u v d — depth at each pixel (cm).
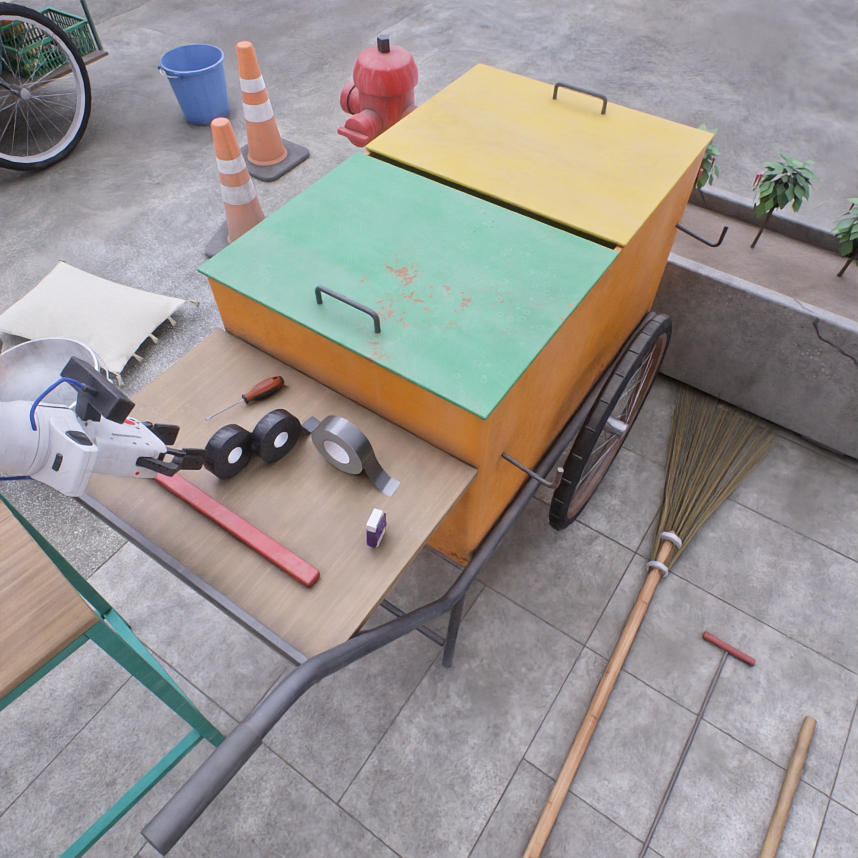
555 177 131.3
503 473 121.4
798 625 159.2
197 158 284.2
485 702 149.0
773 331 172.4
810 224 185.2
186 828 63.7
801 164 162.6
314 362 114.0
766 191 169.8
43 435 75.8
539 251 117.4
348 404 114.4
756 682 151.2
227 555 97.2
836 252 185.4
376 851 132.0
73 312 208.7
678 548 169.2
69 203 265.0
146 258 243.9
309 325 106.4
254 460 107.4
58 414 78.3
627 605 162.5
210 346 123.0
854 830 133.6
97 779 140.1
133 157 285.0
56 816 136.0
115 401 77.9
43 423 76.1
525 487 140.1
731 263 183.0
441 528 129.6
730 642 156.8
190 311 226.7
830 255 184.8
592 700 146.8
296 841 133.1
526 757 142.1
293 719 147.1
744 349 181.1
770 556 170.2
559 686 151.0
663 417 197.7
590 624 159.7
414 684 151.4
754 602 162.7
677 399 201.9
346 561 96.5
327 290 105.6
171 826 62.7
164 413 113.4
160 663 154.7
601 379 159.6
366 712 147.8
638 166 133.5
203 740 144.6
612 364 162.6
